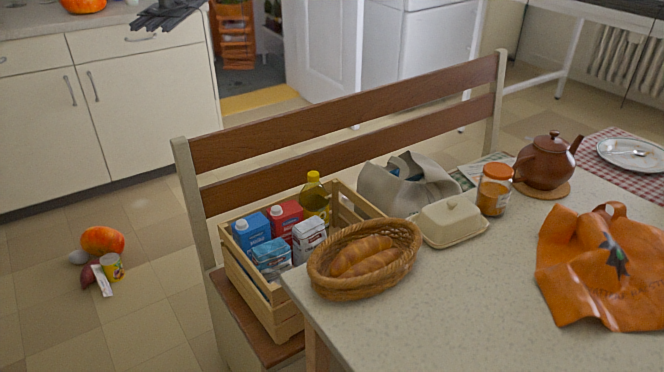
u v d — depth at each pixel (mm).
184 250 2192
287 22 3420
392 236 1082
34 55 2025
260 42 4260
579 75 3743
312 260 957
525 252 1066
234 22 3826
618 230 1096
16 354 1752
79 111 2223
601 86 3628
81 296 1972
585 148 1429
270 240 1334
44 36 2012
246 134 1383
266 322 1222
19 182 2231
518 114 3305
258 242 1308
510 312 928
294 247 1324
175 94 2431
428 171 1505
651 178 1301
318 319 915
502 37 3828
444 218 1074
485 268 1025
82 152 2319
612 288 965
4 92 2031
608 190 1258
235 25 3901
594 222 1041
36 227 2333
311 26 3118
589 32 3596
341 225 1561
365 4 3200
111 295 1968
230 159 1385
